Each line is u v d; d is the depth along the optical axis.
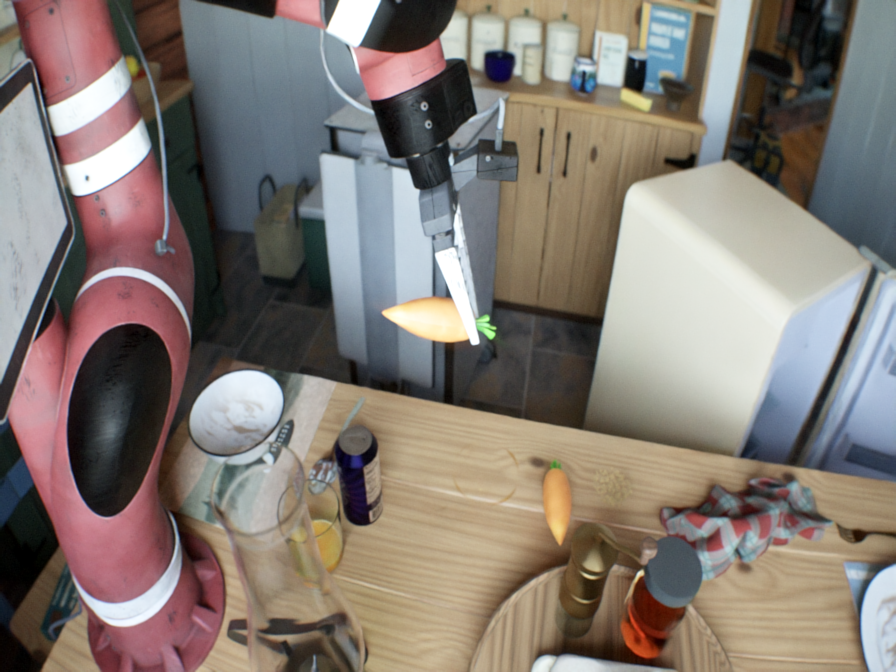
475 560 0.726
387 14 0.347
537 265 2.183
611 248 2.066
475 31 1.968
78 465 0.423
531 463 0.840
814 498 0.772
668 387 1.249
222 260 2.686
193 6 2.280
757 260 1.019
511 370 2.146
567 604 0.573
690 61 1.909
